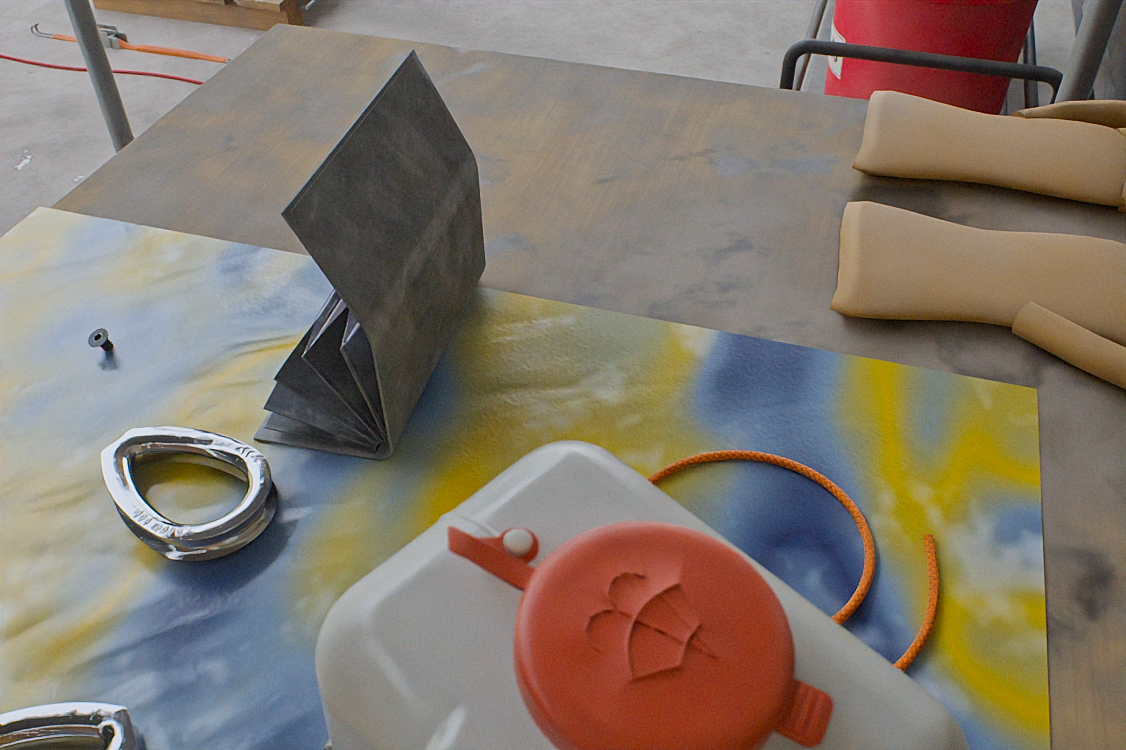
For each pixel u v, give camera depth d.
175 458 0.478
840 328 0.559
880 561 0.442
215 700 0.395
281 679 0.401
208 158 0.694
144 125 2.362
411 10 2.829
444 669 0.204
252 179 0.674
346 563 0.442
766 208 0.646
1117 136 0.674
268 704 0.393
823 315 0.567
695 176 0.674
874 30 1.631
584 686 0.188
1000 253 0.575
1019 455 0.488
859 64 1.686
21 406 0.515
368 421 0.477
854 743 0.200
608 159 0.691
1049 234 0.593
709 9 2.825
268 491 0.452
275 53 0.812
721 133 0.716
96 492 0.473
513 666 0.205
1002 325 0.550
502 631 0.210
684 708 0.187
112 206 0.651
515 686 0.202
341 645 0.211
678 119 0.731
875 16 1.617
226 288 0.586
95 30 1.725
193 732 0.385
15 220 2.076
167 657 0.409
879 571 0.438
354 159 0.446
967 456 0.487
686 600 0.202
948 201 0.651
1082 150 0.653
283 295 0.581
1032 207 0.645
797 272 0.596
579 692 0.187
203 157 0.695
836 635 0.218
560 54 2.624
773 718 0.188
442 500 0.468
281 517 0.461
